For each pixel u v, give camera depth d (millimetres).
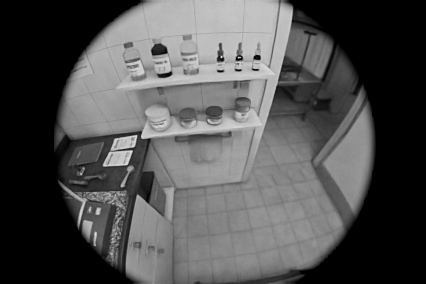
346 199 1188
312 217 1290
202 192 1526
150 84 518
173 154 1107
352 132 1091
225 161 1259
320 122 2299
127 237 493
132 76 517
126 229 498
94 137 862
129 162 718
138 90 697
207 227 1284
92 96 676
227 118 789
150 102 757
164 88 709
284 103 2713
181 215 1363
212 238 1218
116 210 508
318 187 1506
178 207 1419
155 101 757
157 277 689
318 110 2535
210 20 514
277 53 628
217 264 1074
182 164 1220
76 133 834
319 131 2144
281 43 594
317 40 1735
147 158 1067
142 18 471
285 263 1042
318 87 1873
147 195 1380
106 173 671
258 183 1580
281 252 1107
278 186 1545
